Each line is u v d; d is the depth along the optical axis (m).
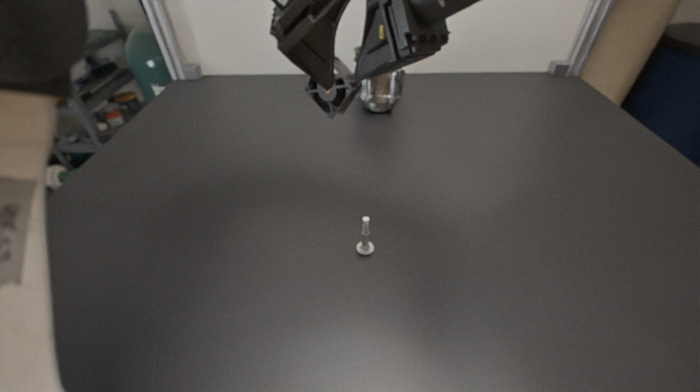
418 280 0.433
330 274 0.443
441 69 0.964
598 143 0.670
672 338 0.369
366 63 0.364
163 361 0.361
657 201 0.538
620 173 0.595
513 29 0.886
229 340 0.378
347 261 0.459
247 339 0.378
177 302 0.416
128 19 1.681
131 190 0.586
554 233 0.490
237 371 0.352
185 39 0.926
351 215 0.527
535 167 0.614
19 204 0.147
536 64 0.947
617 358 0.354
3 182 0.139
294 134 0.721
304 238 0.492
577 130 0.710
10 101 0.132
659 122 1.514
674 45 1.387
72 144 1.609
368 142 0.690
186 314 0.403
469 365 0.352
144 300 0.419
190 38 0.924
